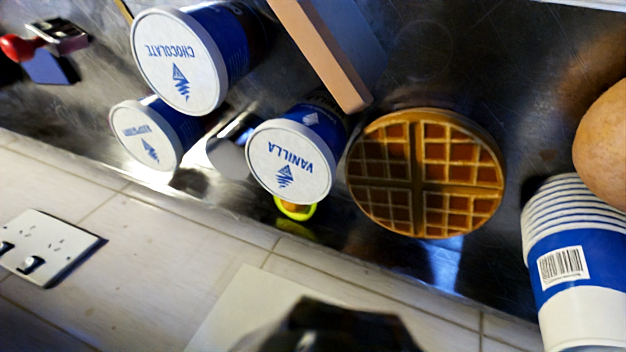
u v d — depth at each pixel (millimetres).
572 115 287
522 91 290
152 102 375
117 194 539
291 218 473
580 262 248
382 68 299
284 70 373
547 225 291
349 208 478
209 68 279
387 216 405
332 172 302
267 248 473
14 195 525
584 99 276
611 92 229
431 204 366
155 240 473
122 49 454
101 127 604
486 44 278
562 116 291
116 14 418
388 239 457
